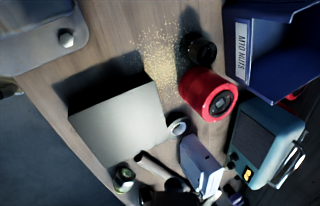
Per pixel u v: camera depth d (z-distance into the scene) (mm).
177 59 290
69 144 294
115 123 259
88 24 207
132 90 240
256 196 922
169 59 284
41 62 196
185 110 365
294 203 653
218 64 333
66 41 189
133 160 387
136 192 472
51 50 193
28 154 1225
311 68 298
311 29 335
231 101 278
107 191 1885
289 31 361
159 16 238
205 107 263
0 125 1026
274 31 341
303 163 537
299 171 566
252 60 362
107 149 281
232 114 449
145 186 461
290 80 290
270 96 275
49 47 191
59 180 1502
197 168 352
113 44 235
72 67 228
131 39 241
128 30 232
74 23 188
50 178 1445
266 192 812
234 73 320
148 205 412
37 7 124
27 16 124
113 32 226
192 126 404
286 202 696
